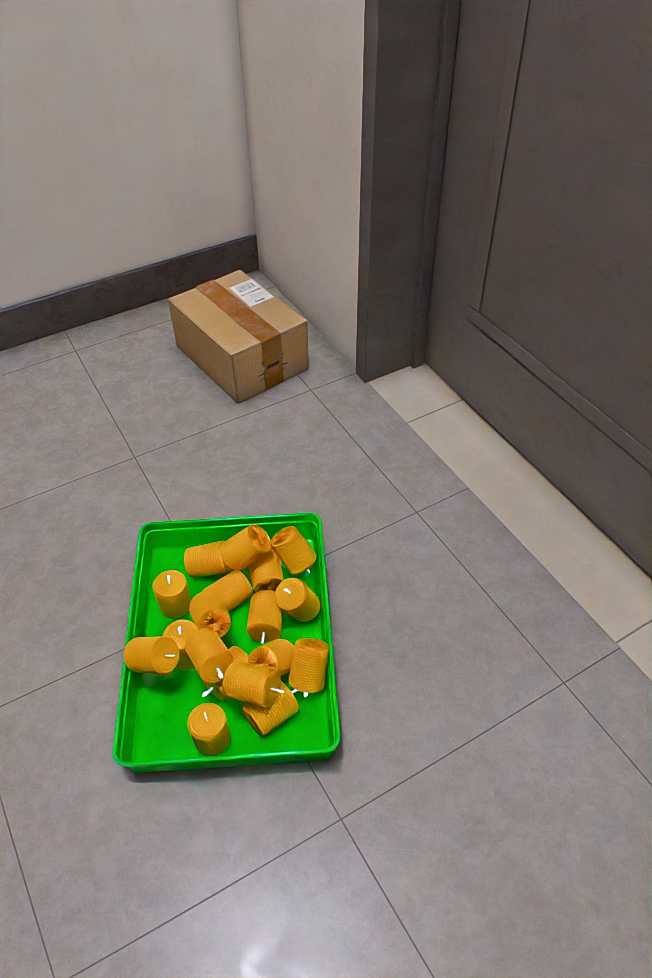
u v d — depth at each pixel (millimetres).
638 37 879
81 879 936
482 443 1477
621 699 1105
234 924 902
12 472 1427
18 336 1684
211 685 1084
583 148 1023
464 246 1351
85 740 1064
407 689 1119
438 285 1474
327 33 1219
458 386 1553
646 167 945
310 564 1229
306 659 1070
